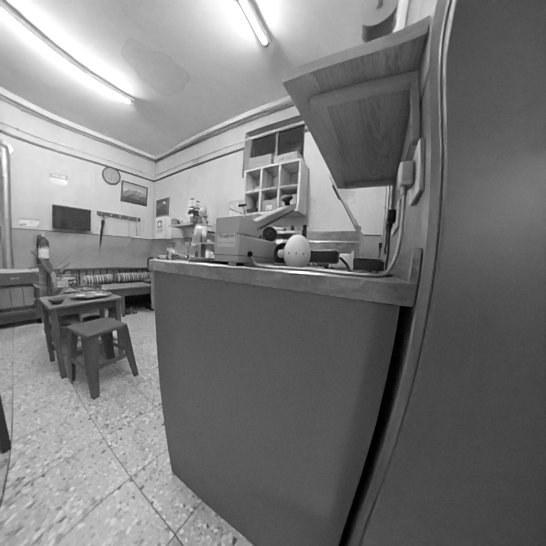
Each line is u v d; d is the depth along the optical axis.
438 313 0.166
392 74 0.262
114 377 1.211
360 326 0.283
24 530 0.449
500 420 0.140
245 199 1.980
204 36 1.161
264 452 0.400
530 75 0.116
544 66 0.113
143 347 1.696
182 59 1.349
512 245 0.132
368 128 0.415
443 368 0.165
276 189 1.798
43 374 1.080
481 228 0.143
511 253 0.133
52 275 1.475
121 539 0.440
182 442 0.582
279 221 2.034
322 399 0.321
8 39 1.197
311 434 0.337
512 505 0.138
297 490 0.363
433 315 0.168
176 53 1.286
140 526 0.471
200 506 0.557
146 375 1.291
